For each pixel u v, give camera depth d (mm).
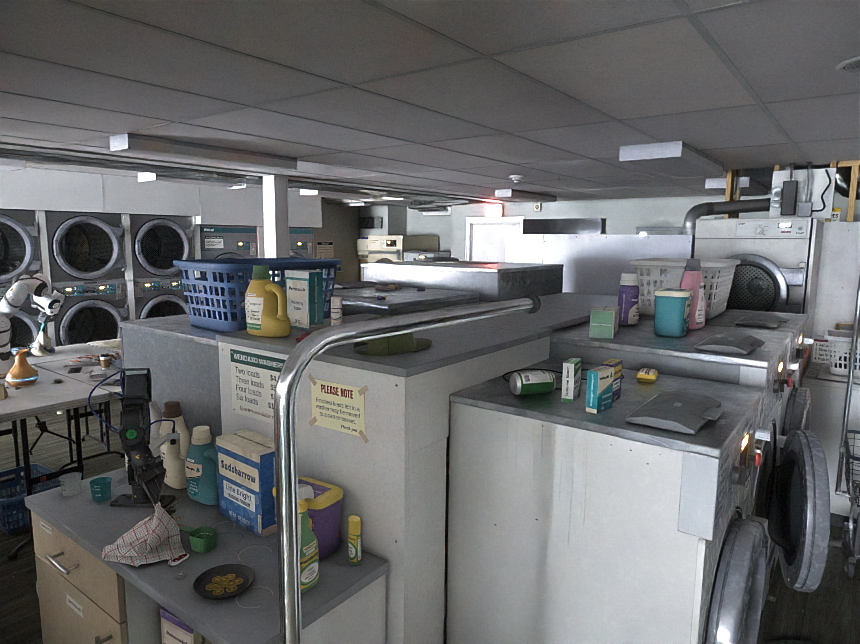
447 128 3061
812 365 4070
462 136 3298
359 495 1666
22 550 3307
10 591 2925
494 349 1864
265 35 1672
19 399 3308
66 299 7037
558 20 1543
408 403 1539
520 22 1559
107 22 1585
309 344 646
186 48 1796
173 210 7854
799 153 3805
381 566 1569
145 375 1915
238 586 1463
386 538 1619
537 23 1566
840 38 1657
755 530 1529
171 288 8074
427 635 1713
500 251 9393
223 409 2039
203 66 1981
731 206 4573
